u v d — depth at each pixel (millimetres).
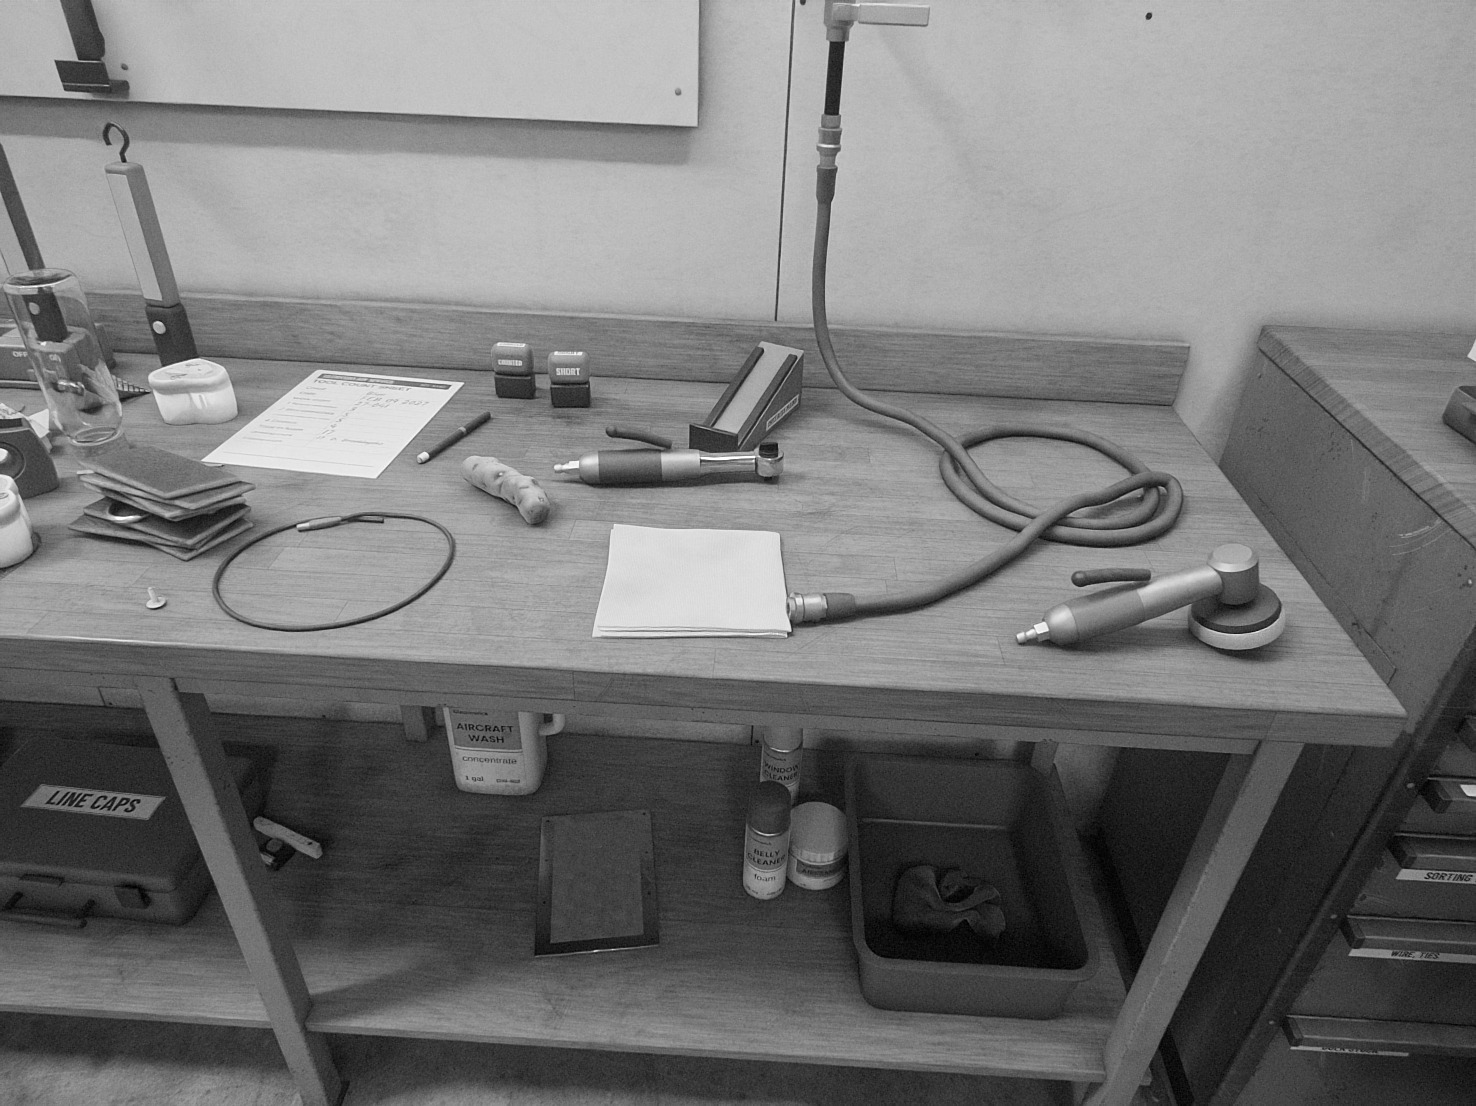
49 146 1280
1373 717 851
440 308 1355
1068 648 909
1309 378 1192
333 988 1347
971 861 1562
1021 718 870
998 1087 1483
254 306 1364
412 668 872
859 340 1350
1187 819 1461
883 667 877
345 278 1359
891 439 1262
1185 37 1151
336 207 1306
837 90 1101
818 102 1208
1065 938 1365
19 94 1224
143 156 1281
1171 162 1227
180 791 1050
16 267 1243
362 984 1353
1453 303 1306
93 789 1492
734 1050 1293
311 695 971
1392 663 1015
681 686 869
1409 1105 1327
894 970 1259
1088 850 1870
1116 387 1370
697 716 962
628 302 1358
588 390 1295
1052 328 1351
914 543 1053
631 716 966
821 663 879
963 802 1599
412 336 1378
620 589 950
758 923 1456
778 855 1438
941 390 1385
